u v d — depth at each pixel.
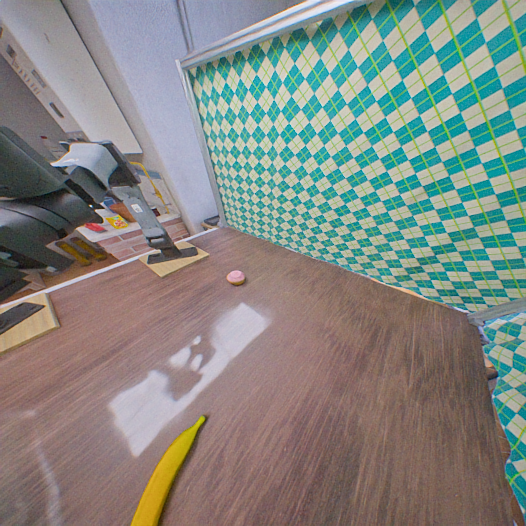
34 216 0.164
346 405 0.293
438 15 0.214
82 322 0.426
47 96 0.693
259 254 0.689
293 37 0.298
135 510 0.209
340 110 0.327
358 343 0.384
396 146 0.320
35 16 0.537
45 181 0.166
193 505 0.212
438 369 0.341
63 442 0.256
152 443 0.255
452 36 0.218
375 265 0.532
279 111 0.391
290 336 0.397
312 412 0.285
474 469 0.236
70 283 0.547
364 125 0.322
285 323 0.426
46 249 0.157
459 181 0.302
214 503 0.213
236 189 0.667
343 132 0.347
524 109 0.223
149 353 0.364
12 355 0.360
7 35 0.544
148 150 0.891
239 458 0.243
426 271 0.451
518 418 0.261
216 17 0.751
